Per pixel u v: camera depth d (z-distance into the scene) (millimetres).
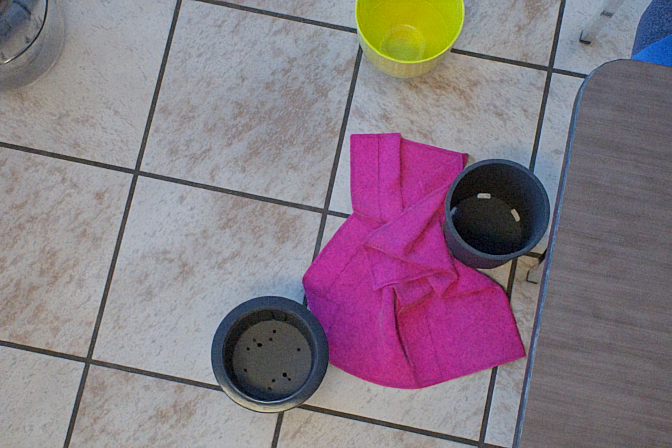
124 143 2159
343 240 2121
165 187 2143
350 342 2086
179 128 2165
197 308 2099
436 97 2179
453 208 2138
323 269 2111
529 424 1319
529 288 2109
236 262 2116
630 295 1348
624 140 1385
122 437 2054
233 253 2119
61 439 2053
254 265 2115
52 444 2051
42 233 2125
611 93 1396
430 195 2122
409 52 2193
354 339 2087
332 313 2093
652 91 1397
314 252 2122
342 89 2182
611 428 1319
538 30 2206
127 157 2154
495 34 2204
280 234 2127
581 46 2200
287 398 1871
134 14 2208
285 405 1870
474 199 2139
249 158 2154
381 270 2099
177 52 2194
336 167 2154
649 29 1720
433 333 2088
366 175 2146
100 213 2133
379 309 2097
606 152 1382
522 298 2106
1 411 2062
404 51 2193
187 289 2106
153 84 2182
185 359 2081
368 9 2146
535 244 1941
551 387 1327
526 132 2167
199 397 2068
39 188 2141
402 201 2137
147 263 2115
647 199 1371
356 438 2055
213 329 2092
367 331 2090
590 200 1370
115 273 2111
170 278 2110
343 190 2143
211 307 2100
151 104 2176
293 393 1963
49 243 2121
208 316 2096
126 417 2060
